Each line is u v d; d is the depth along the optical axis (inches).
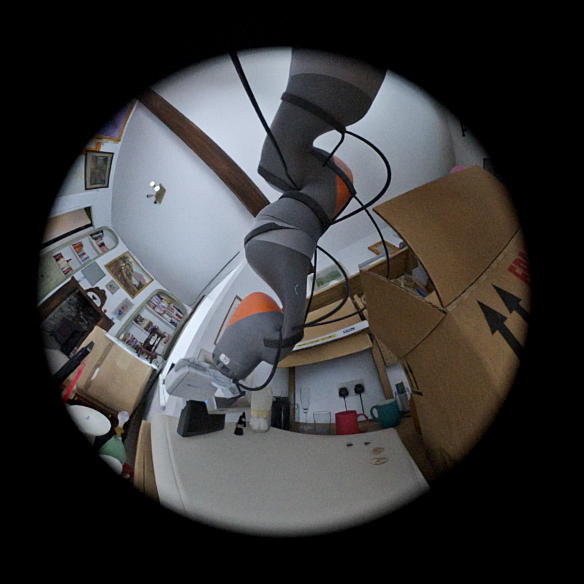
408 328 3.37
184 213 37.27
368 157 18.95
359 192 31.53
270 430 7.72
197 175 25.80
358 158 20.71
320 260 56.81
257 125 13.68
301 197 5.22
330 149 20.60
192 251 52.85
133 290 43.53
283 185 6.70
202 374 5.35
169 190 26.38
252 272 34.80
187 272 63.05
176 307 78.98
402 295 3.00
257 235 5.90
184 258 55.56
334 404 14.95
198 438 2.79
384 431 3.01
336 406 14.41
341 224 43.13
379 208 2.71
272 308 8.55
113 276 27.25
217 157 18.76
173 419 3.47
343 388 15.26
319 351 17.27
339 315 19.66
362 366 17.43
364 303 23.52
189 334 41.78
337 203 5.87
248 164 26.61
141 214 28.64
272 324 7.53
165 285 71.99
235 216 42.29
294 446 4.31
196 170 23.92
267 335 7.06
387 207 2.52
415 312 2.60
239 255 56.07
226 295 22.11
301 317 7.18
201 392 5.01
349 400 13.97
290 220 5.41
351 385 15.16
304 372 24.40
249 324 7.25
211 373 6.69
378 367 14.48
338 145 2.88
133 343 33.21
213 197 34.88
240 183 27.43
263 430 6.92
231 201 37.36
